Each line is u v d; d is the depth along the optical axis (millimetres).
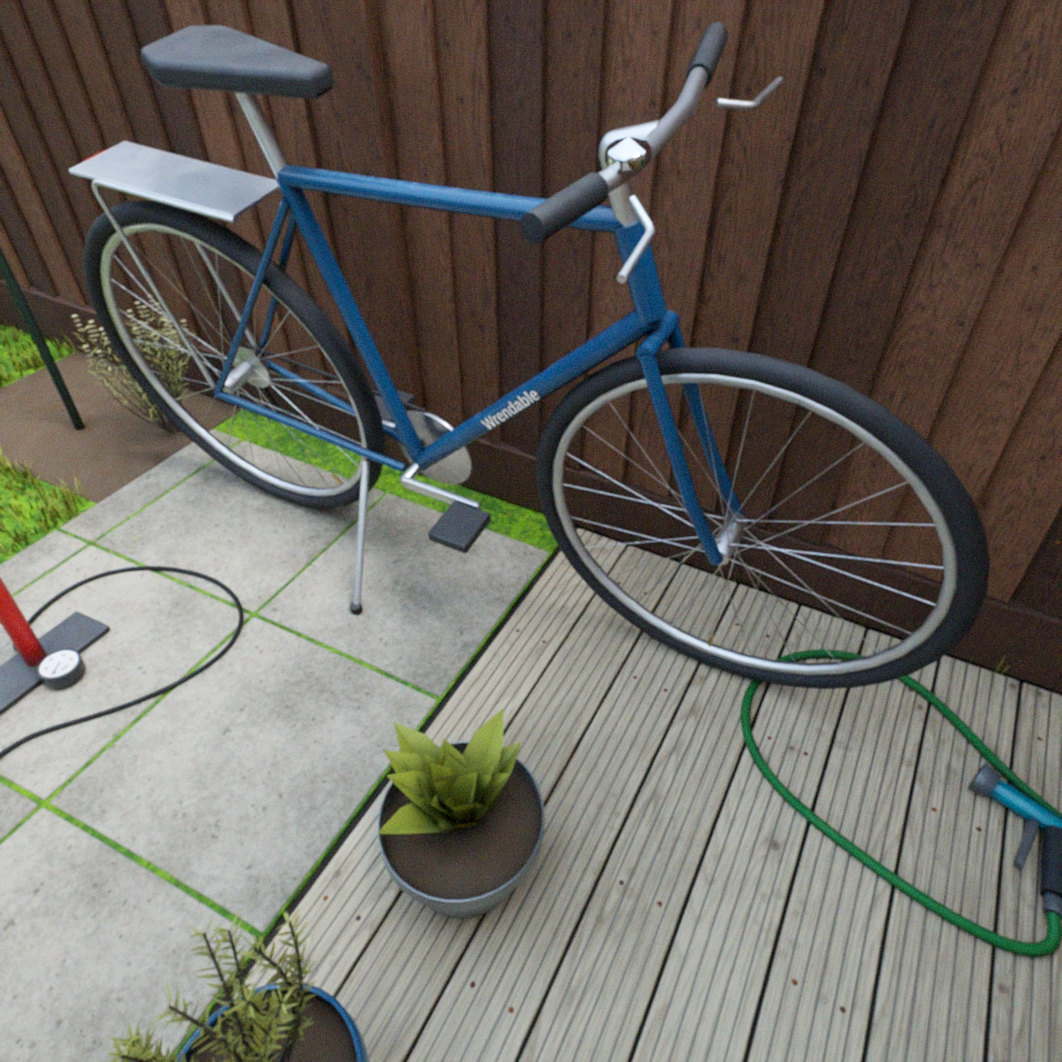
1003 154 1118
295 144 1659
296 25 1520
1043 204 1133
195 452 2093
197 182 1371
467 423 1428
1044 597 1444
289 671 1563
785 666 1460
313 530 1866
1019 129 1096
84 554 1813
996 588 1469
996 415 1301
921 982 1168
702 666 1562
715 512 1669
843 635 1620
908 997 1155
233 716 1490
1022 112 1086
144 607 1693
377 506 1928
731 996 1149
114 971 1187
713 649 1530
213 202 1323
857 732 1456
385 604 1689
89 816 1357
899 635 1614
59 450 2100
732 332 1423
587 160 1375
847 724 1468
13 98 1984
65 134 1961
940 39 1085
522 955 1184
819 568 1611
